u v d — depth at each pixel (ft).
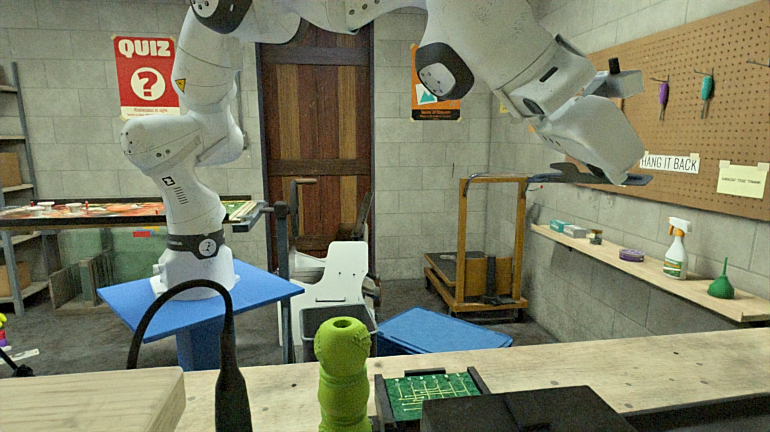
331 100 12.022
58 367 7.650
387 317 9.737
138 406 0.518
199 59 2.505
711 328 5.161
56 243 10.345
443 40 1.633
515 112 1.624
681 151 5.434
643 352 2.375
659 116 5.687
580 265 7.792
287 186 12.314
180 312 2.718
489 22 1.454
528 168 9.667
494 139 11.541
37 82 9.996
